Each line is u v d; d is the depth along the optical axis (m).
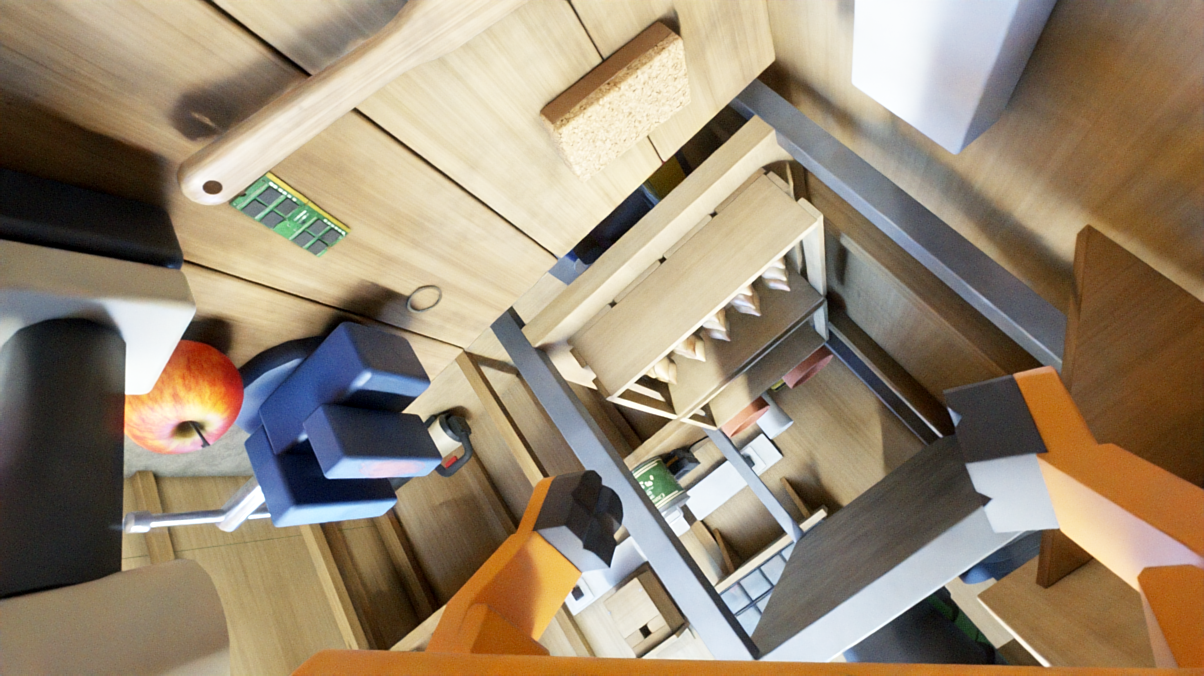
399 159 0.348
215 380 0.336
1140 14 0.253
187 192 0.251
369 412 0.402
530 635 0.119
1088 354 0.308
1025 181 0.406
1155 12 0.247
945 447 0.926
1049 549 0.300
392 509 2.421
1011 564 0.484
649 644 1.684
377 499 0.427
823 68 0.524
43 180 0.243
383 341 0.419
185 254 0.314
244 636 1.632
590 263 0.840
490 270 0.488
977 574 0.953
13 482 0.175
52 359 0.207
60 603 0.153
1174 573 0.052
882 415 1.713
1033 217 0.430
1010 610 0.301
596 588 1.936
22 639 0.140
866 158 0.592
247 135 0.248
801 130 0.527
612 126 0.393
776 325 0.812
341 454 0.351
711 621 0.472
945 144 0.373
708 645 0.469
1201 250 0.323
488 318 0.544
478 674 0.085
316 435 0.364
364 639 1.806
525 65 0.347
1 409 0.192
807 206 0.551
